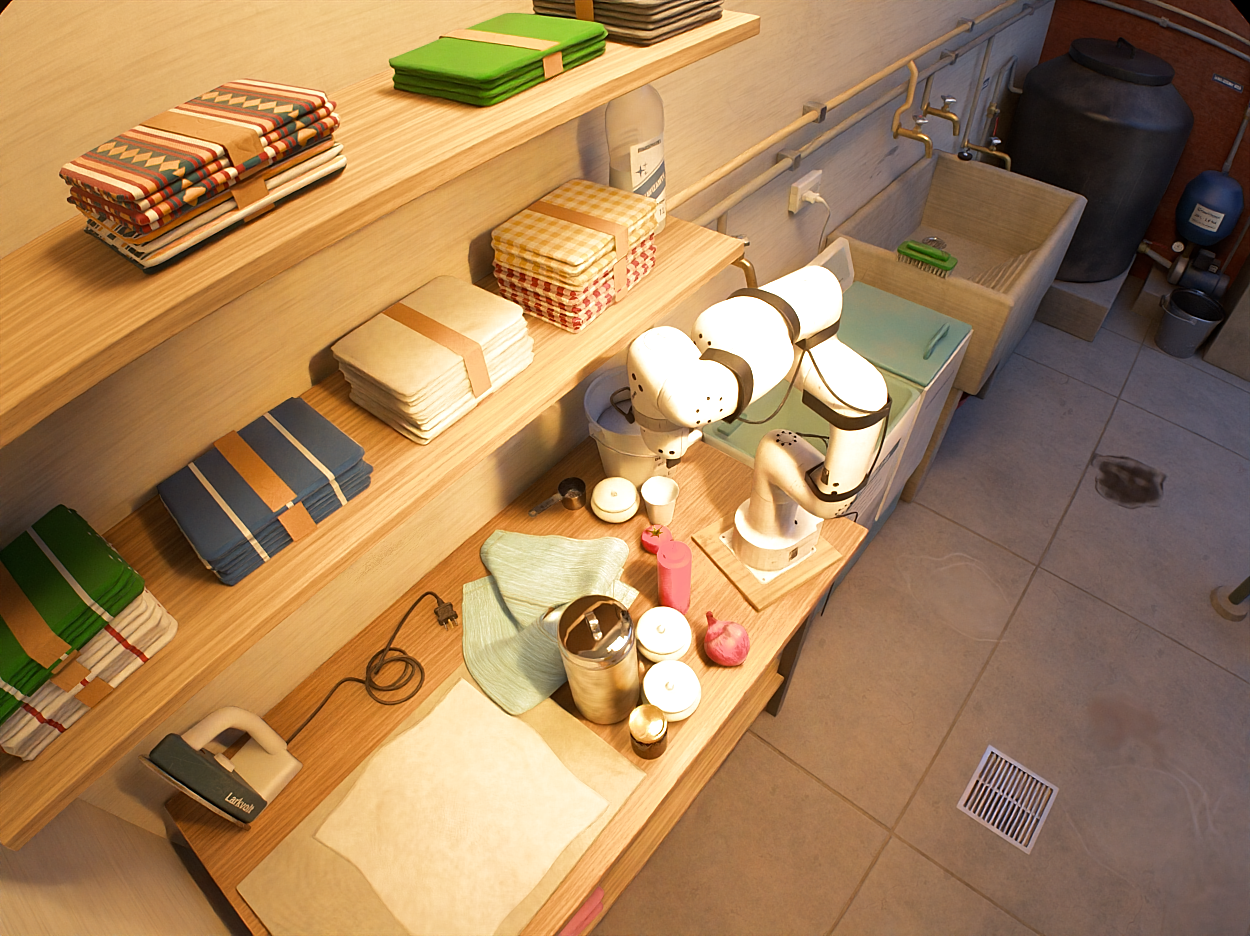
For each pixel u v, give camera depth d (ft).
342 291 2.795
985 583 7.175
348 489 2.439
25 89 1.589
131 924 2.382
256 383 2.691
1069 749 5.994
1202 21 7.421
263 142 1.616
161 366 2.348
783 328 2.553
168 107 1.940
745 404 2.417
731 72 4.054
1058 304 9.554
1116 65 7.507
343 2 2.180
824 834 5.724
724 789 6.021
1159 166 7.926
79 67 1.678
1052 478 8.020
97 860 2.564
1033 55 9.184
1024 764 5.950
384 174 1.818
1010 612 6.936
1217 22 7.393
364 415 2.759
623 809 3.235
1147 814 5.548
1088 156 8.059
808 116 4.802
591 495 4.481
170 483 2.332
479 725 3.502
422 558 4.084
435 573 4.160
